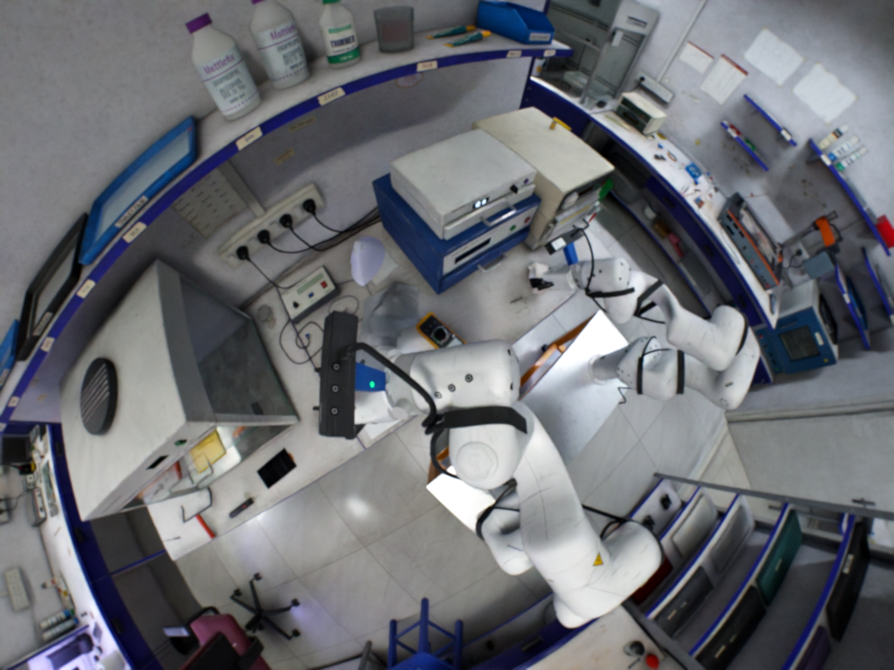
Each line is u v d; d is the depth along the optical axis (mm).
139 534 1035
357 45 290
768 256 937
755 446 1175
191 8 131
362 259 787
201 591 980
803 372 906
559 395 903
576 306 1709
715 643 269
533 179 618
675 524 885
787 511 410
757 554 495
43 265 181
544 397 901
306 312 782
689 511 900
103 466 246
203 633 569
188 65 200
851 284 528
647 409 1510
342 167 655
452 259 669
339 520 1293
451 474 317
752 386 1363
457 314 822
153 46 137
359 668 762
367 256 798
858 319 470
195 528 568
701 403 1512
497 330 811
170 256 463
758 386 1294
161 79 185
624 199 1827
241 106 260
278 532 1232
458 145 606
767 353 1128
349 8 276
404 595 1150
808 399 762
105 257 207
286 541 1218
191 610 895
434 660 698
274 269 802
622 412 1509
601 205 2000
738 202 983
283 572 1140
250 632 922
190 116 268
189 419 305
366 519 1306
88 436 258
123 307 348
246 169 462
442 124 715
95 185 210
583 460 1423
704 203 1113
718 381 407
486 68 574
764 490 1102
